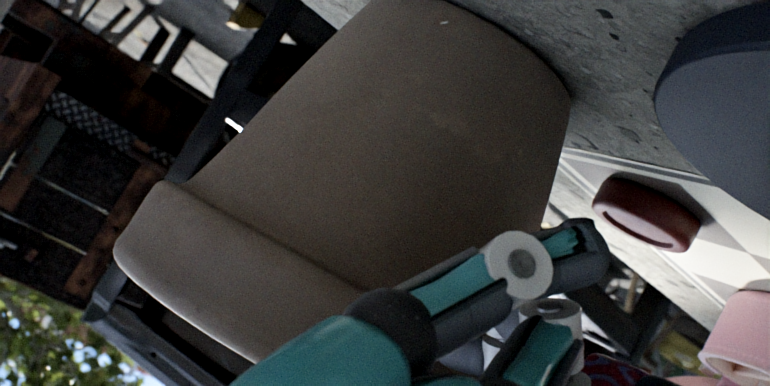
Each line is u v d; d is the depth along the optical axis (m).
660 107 0.180
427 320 0.118
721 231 0.278
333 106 0.203
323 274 0.179
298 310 0.177
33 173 1.831
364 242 0.188
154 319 1.281
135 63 2.276
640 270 0.408
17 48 2.902
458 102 0.202
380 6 0.221
